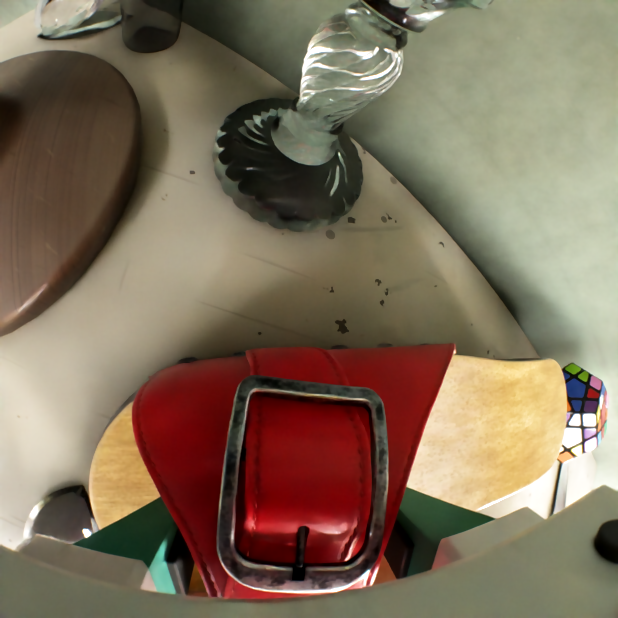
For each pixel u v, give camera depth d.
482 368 0.114
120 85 0.098
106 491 0.070
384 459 0.051
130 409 0.079
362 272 0.154
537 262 0.164
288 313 0.134
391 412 0.064
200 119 0.131
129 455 0.076
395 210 0.173
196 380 0.069
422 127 0.142
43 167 0.076
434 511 0.052
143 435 0.055
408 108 0.137
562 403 0.131
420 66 0.112
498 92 0.100
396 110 0.142
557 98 0.083
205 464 0.052
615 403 0.200
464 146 0.137
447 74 0.108
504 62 0.086
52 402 0.086
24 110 0.068
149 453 0.052
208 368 0.076
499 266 0.190
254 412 0.056
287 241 0.140
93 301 0.100
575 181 0.108
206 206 0.126
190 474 0.051
